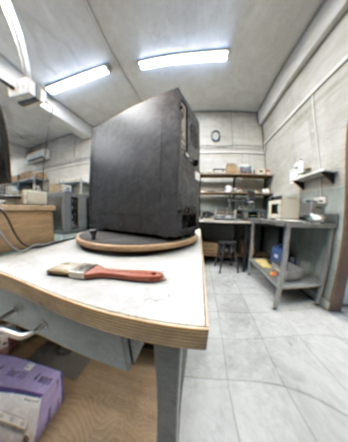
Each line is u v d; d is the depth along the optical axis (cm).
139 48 123.2
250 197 197.3
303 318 87.4
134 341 19.3
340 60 87.1
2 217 25.7
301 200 144.2
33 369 35.6
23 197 31.4
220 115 246.2
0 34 120.1
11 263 21.4
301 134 130.4
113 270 21.8
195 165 46.6
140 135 39.9
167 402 16.9
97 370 45.2
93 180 52.5
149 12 98.1
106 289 18.0
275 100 162.6
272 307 110.0
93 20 103.5
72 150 308.3
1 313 21.9
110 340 16.5
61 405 35.3
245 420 40.6
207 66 147.3
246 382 50.8
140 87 189.5
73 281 19.1
